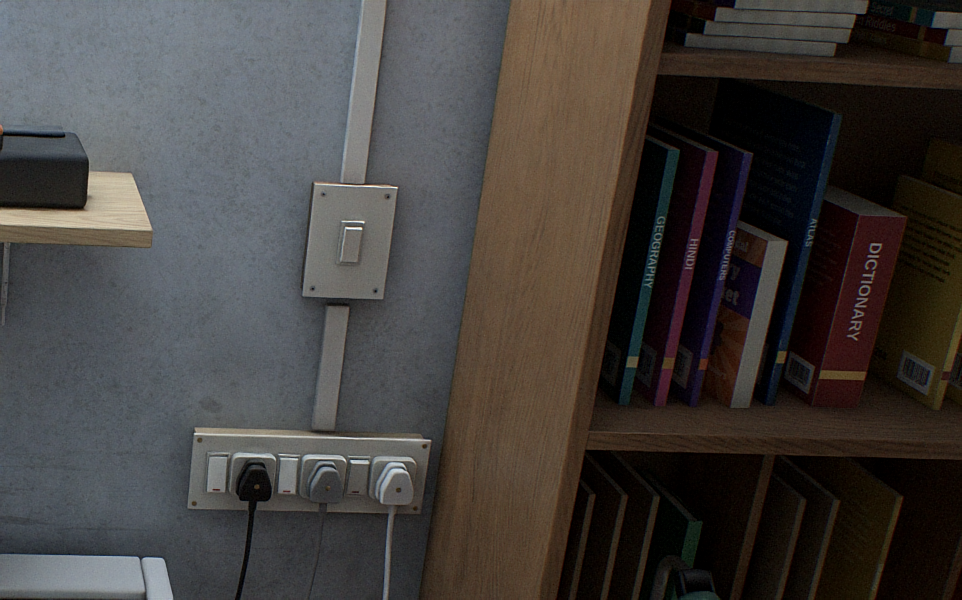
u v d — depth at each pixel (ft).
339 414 5.232
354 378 5.186
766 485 4.795
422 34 4.760
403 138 4.882
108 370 5.104
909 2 4.276
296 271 5.024
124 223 4.199
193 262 4.984
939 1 4.396
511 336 4.586
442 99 4.844
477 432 4.876
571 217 4.139
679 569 4.330
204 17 4.688
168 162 4.851
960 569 4.973
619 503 4.698
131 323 5.048
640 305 4.221
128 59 4.718
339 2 4.703
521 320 4.504
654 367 4.345
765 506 4.951
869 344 4.354
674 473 5.347
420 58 4.788
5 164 4.237
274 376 5.160
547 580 4.279
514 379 4.548
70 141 4.444
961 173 4.554
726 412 4.330
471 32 4.770
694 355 4.331
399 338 5.143
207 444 5.128
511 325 4.589
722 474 5.018
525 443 4.438
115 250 4.948
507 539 4.565
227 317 5.066
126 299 5.014
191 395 5.162
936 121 4.932
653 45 3.725
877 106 4.897
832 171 4.968
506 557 4.569
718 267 4.204
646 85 3.762
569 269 4.142
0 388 5.099
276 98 4.801
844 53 4.096
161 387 5.143
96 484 5.261
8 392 5.106
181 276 4.999
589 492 4.688
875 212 4.242
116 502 5.293
